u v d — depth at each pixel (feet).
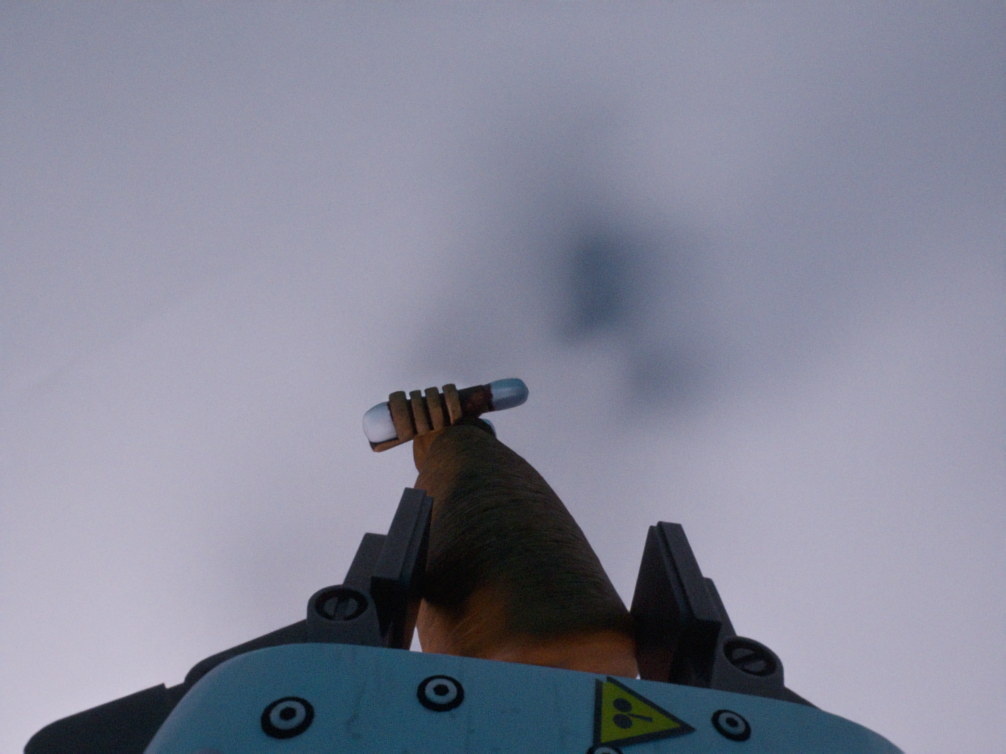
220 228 0.963
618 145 0.984
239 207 0.962
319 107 0.959
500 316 0.991
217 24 0.945
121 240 0.956
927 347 1.028
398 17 0.957
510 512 0.560
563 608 0.496
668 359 1.008
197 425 0.978
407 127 0.967
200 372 0.974
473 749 0.261
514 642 0.472
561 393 1.003
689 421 1.016
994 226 1.021
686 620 0.433
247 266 0.968
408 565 0.444
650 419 1.013
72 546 0.980
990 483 1.047
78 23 0.935
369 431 0.690
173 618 0.994
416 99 0.965
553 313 0.995
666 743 0.276
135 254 0.959
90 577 0.984
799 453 1.028
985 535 1.052
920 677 1.061
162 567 0.989
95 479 0.976
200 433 0.979
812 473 1.031
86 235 0.954
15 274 0.952
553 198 0.984
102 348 0.965
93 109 0.943
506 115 0.973
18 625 0.983
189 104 0.950
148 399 0.972
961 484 1.045
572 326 0.998
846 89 0.996
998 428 1.042
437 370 0.991
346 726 0.265
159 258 0.961
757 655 0.422
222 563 0.993
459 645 0.499
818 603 1.045
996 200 1.019
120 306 0.962
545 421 1.004
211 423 0.979
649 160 0.988
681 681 0.437
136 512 0.982
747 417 1.020
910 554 1.047
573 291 0.994
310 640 0.373
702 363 1.011
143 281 0.962
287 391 0.982
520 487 0.601
